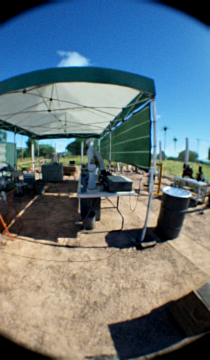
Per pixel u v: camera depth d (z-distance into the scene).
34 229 1.667
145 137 1.372
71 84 1.817
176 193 1.515
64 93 2.214
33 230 1.635
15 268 0.815
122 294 0.718
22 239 1.354
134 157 1.740
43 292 0.643
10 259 0.913
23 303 0.430
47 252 1.225
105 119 3.253
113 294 0.724
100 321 0.424
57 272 0.944
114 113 2.603
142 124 1.406
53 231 1.706
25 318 0.275
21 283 0.653
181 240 1.403
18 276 0.725
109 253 1.322
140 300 0.620
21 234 1.460
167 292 0.636
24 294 0.538
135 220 2.152
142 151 1.459
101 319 0.445
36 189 3.547
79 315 0.472
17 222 1.755
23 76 0.756
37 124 3.632
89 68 0.880
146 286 0.776
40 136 4.905
